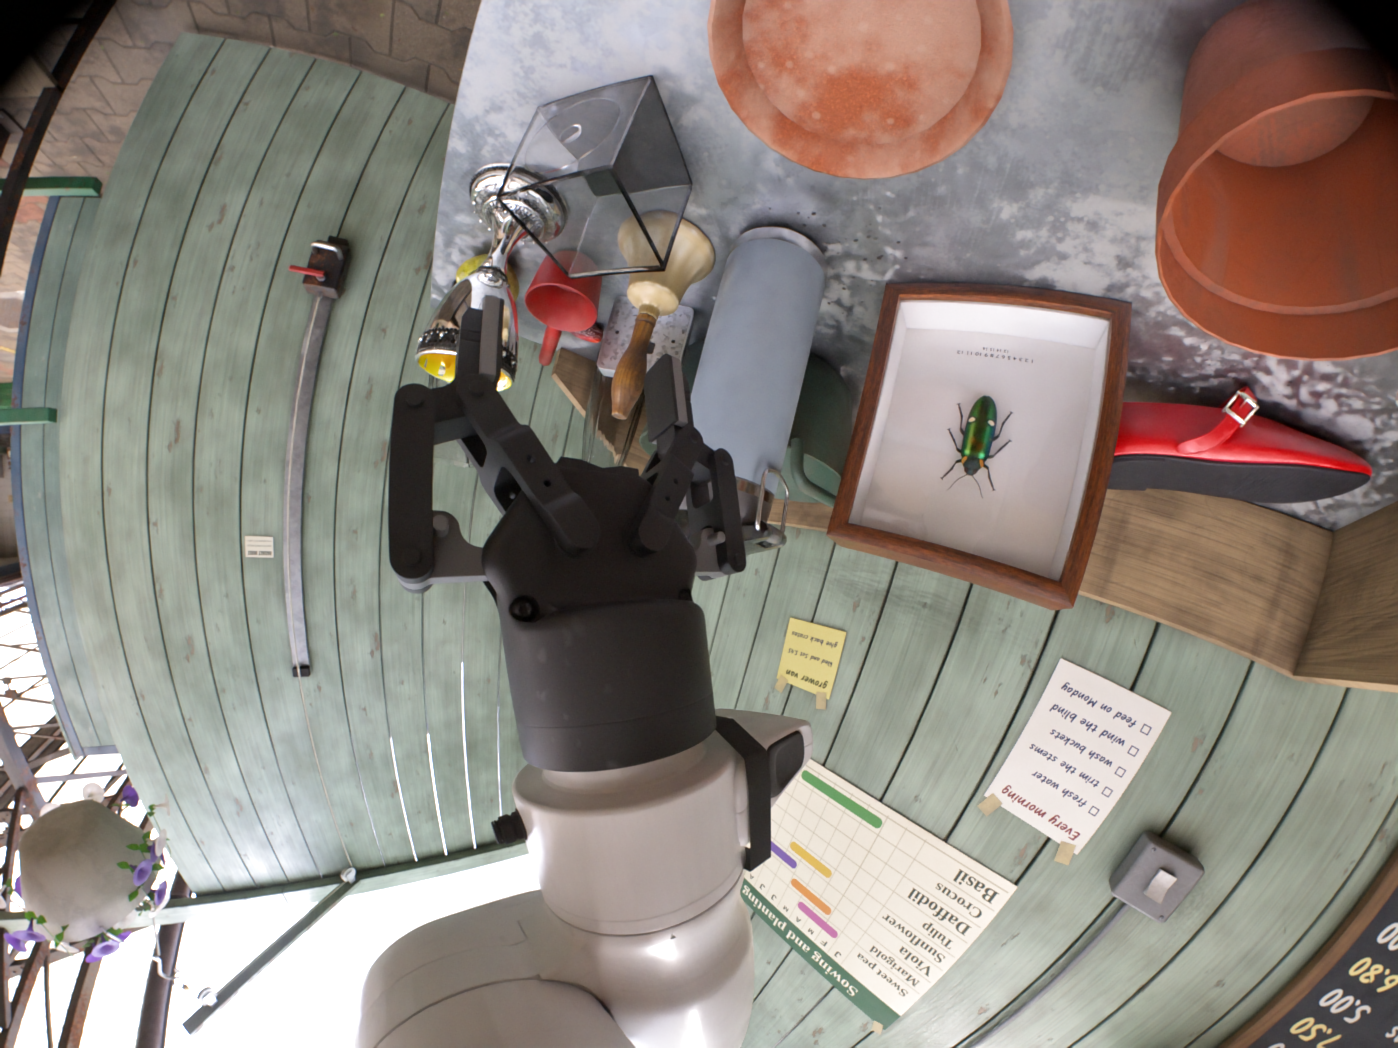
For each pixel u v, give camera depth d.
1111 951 0.265
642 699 0.100
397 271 0.460
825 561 0.598
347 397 0.533
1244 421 0.088
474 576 0.096
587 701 0.095
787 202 0.141
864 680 0.556
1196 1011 0.163
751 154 0.110
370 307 0.467
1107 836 0.294
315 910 0.712
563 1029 0.075
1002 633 0.399
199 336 0.253
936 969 0.440
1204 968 0.173
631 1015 0.104
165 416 0.270
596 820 0.093
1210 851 0.199
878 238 0.150
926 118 0.062
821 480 0.507
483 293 0.159
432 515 0.081
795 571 0.646
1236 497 0.129
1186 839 0.223
